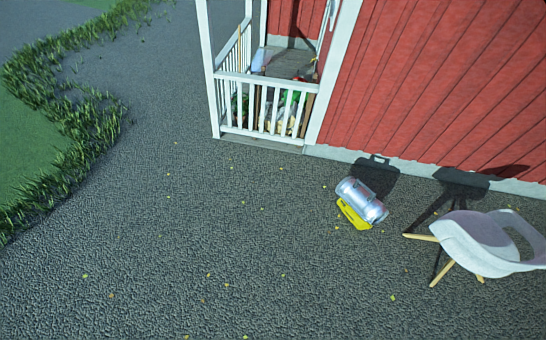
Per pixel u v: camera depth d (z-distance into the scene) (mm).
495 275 1661
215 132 3016
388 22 1697
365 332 1779
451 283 2011
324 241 2232
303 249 2180
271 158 2889
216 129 2971
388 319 1835
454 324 1824
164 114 3397
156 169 2750
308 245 2205
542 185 2443
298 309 1869
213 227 2304
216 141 3060
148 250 2148
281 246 2195
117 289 1938
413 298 1932
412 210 2460
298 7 4253
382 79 2010
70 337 1732
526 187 2511
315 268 2073
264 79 2321
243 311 1855
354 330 1786
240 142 3052
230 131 2972
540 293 1973
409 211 2451
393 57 1861
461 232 1664
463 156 2414
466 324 1826
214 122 2886
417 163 2618
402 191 2612
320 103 2312
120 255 2114
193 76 4074
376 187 2640
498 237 1768
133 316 1820
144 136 3100
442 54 1782
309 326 1798
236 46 3090
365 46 1866
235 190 2583
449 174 2626
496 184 2575
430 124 2215
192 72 4160
